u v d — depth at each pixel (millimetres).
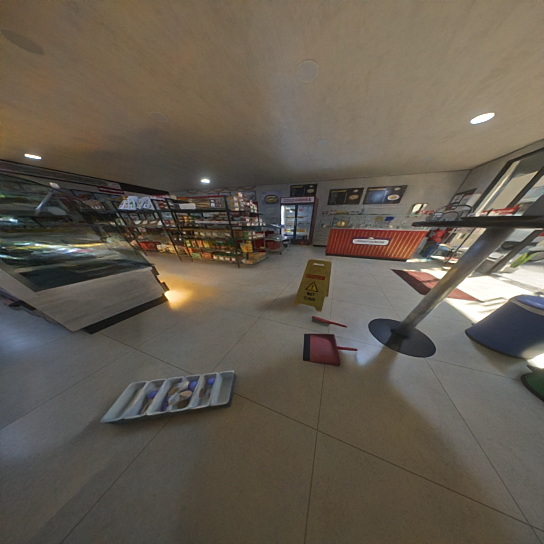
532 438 546
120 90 1484
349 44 1073
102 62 1225
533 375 720
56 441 517
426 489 436
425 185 3716
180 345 929
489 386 722
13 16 956
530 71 1235
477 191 3033
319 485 439
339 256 3624
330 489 433
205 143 2449
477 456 500
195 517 388
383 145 2413
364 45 1077
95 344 926
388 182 3908
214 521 384
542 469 476
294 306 1393
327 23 963
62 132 2213
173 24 981
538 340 784
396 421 586
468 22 947
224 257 2589
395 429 563
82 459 479
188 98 1565
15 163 3385
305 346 936
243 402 640
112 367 782
